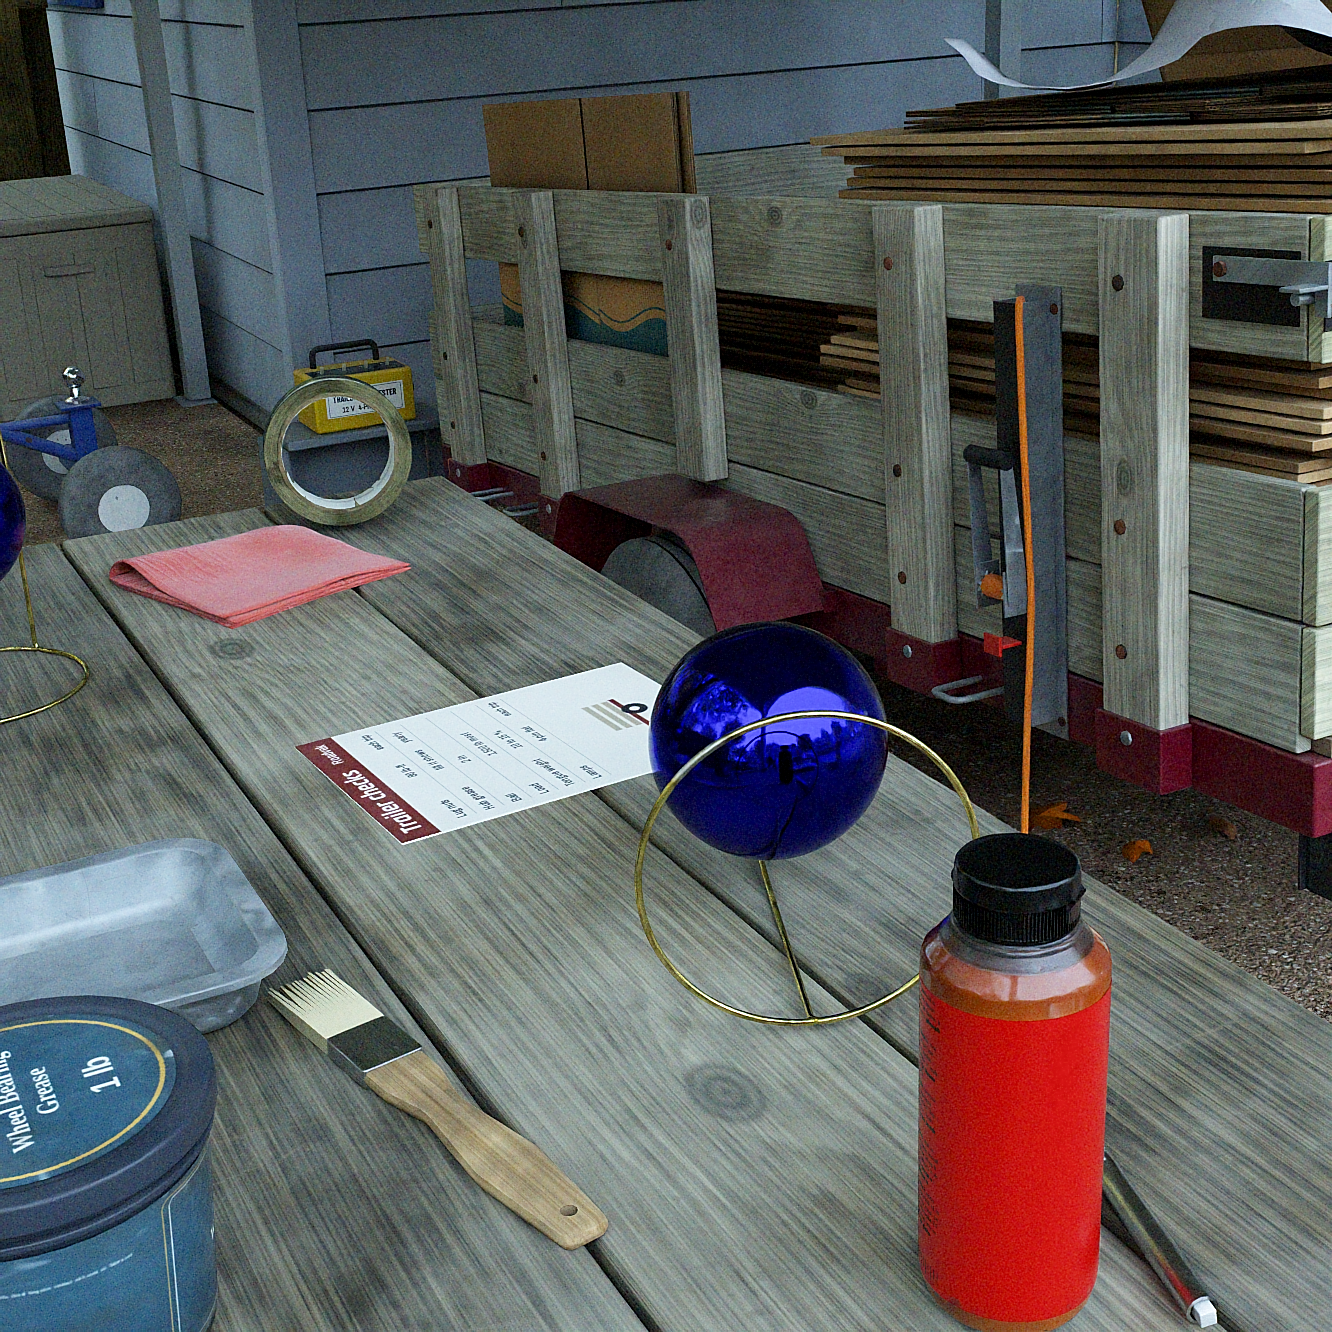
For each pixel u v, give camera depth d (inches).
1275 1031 28.07
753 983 29.99
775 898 32.37
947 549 85.86
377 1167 25.93
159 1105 21.58
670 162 105.16
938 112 89.95
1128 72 77.84
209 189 212.94
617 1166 25.72
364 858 34.66
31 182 244.06
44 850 35.56
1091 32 228.38
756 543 96.03
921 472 84.62
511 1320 22.96
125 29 233.78
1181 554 71.87
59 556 52.85
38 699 42.78
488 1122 26.32
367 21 189.15
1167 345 69.25
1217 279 67.29
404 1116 27.03
